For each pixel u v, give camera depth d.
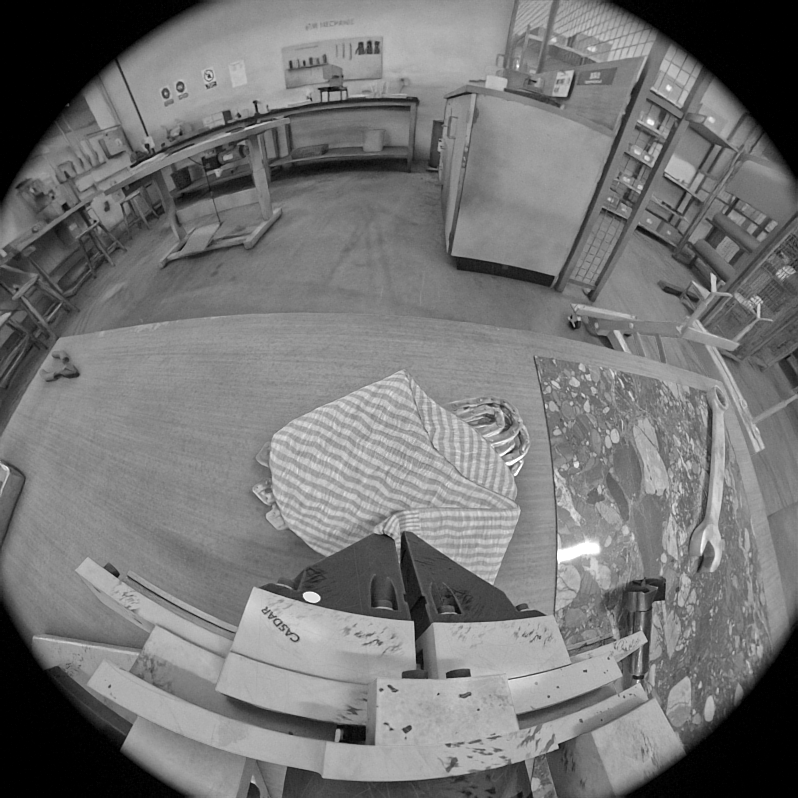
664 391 0.223
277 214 1.541
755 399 1.087
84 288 1.415
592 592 0.134
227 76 1.236
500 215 0.984
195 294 1.181
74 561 0.103
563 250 1.070
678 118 0.342
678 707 0.066
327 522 0.134
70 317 1.192
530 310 1.170
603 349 0.243
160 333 0.231
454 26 0.996
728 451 0.187
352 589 0.070
